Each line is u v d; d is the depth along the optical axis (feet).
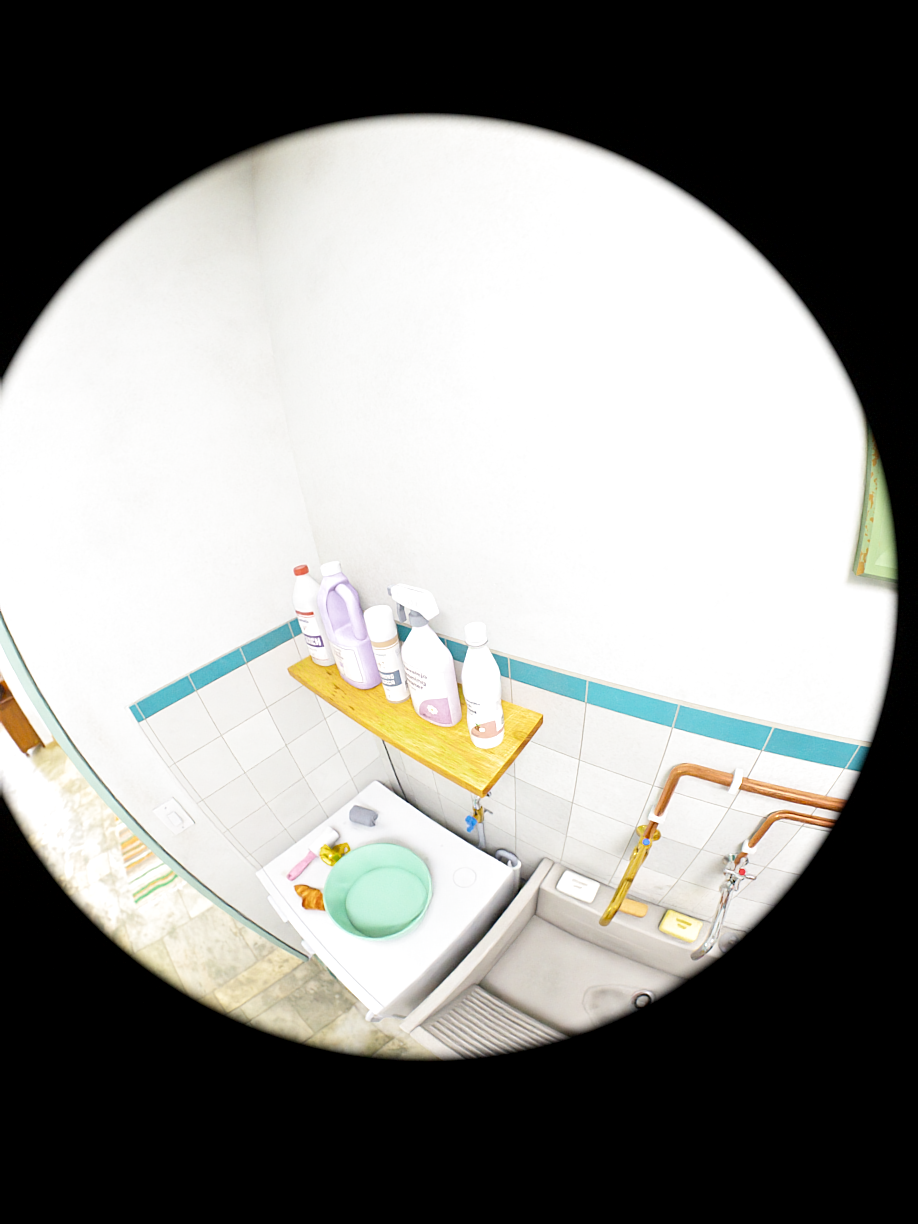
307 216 1.685
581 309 1.101
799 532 0.870
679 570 1.272
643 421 1.152
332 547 3.021
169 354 1.956
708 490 1.080
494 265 1.218
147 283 1.630
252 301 2.289
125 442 1.895
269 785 3.091
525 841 2.801
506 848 3.094
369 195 1.355
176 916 4.008
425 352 1.664
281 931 3.276
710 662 1.285
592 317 1.090
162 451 2.113
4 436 1.208
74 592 1.781
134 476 1.997
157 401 1.995
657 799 1.673
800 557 0.892
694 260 0.726
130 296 1.577
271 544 2.902
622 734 1.716
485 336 1.421
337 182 1.409
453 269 1.342
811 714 0.965
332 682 2.755
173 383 2.045
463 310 1.423
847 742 0.810
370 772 4.101
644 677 1.548
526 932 2.592
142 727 2.188
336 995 3.062
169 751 2.357
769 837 1.166
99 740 1.935
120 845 5.266
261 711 2.981
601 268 0.962
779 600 0.997
